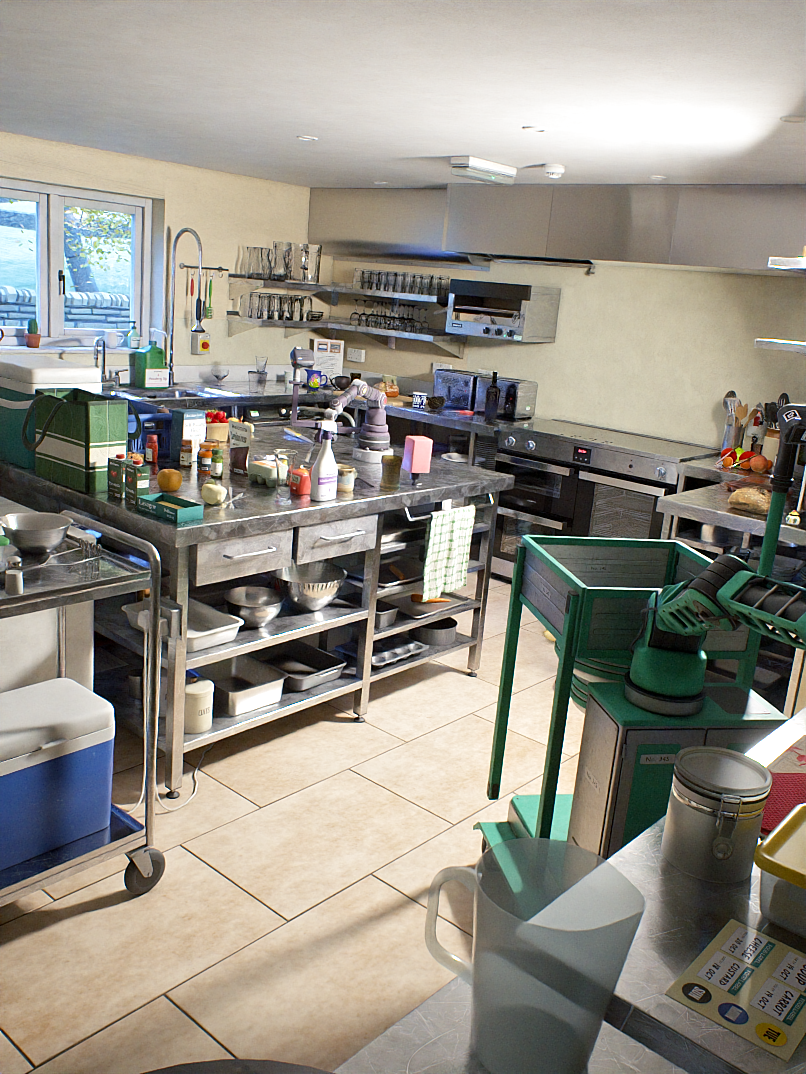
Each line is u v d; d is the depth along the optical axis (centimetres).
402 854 287.3
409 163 484.2
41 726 231.2
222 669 354.2
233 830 291.7
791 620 145.7
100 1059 204.3
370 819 304.3
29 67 319.0
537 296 561.2
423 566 369.0
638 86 267.8
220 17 233.5
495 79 274.9
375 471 386.5
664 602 194.8
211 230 613.7
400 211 617.5
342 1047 213.1
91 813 247.0
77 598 219.5
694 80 254.9
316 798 313.7
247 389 614.1
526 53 242.1
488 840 270.9
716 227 462.1
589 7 199.4
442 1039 97.9
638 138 351.8
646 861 132.4
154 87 335.4
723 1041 101.0
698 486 503.1
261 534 305.3
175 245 587.0
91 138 497.4
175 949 239.0
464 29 224.8
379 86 299.3
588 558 268.1
